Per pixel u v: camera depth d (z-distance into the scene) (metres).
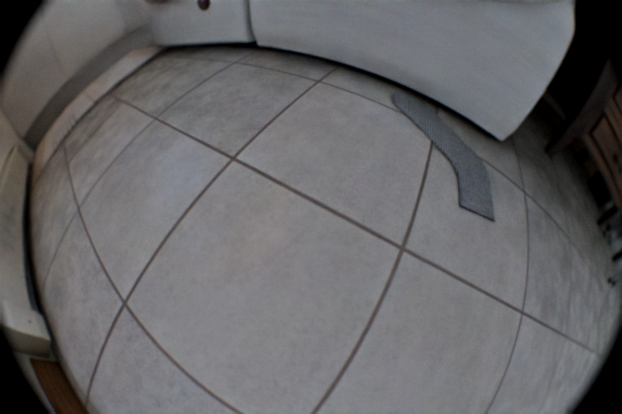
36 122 0.289
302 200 0.242
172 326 0.163
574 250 0.198
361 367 0.155
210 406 0.123
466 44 0.207
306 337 0.171
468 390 0.124
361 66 0.370
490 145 0.322
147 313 0.164
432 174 0.270
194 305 0.177
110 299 0.162
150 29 0.490
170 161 0.268
